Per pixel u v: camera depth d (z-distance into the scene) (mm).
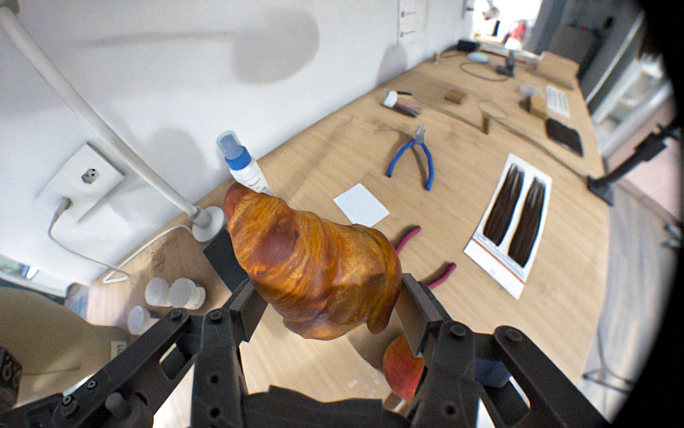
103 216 277
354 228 87
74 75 142
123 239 332
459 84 366
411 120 336
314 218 74
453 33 521
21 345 63
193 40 205
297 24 259
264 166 387
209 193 390
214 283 253
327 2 250
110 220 291
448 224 190
